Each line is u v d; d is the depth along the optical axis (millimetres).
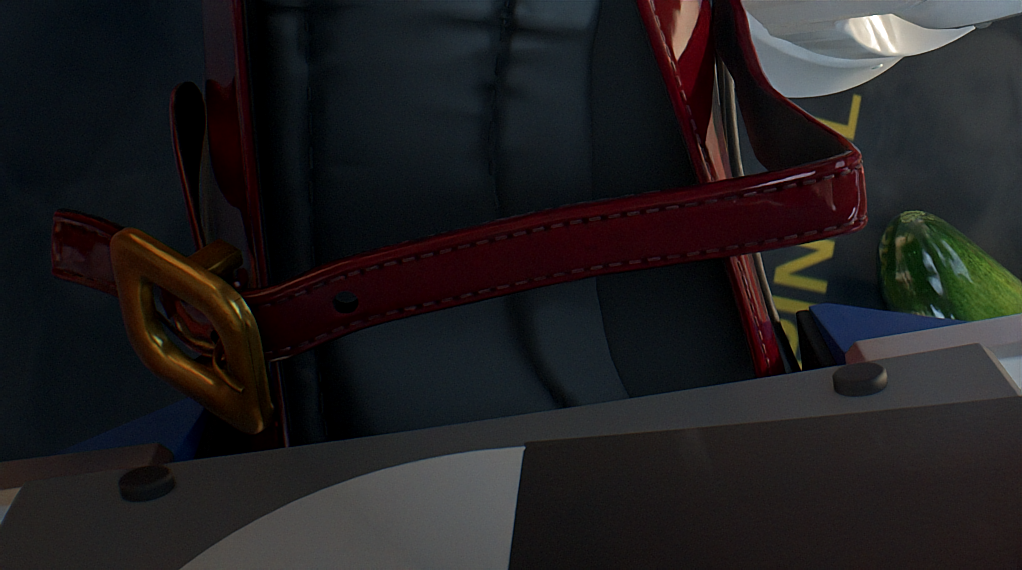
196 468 196
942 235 429
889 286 430
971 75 466
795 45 407
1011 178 470
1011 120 472
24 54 350
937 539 116
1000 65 471
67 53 355
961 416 136
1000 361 221
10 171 347
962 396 198
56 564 174
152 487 188
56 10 354
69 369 350
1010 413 135
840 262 443
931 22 362
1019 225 471
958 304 426
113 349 355
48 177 351
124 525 183
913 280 426
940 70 462
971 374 204
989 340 224
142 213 360
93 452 213
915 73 458
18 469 209
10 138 348
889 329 246
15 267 346
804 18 385
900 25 403
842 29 382
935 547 115
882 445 131
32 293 348
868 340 228
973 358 208
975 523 118
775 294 433
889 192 451
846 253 444
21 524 184
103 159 357
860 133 448
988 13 353
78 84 356
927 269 426
